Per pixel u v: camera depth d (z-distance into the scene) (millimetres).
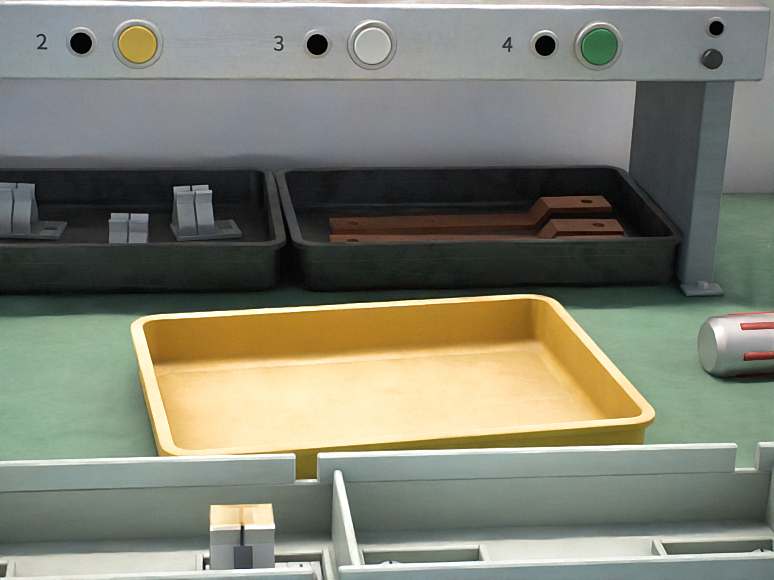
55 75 969
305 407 907
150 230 1169
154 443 871
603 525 708
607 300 1083
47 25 959
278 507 688
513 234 1187
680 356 1001
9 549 674
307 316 958
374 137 1264
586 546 691
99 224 1178
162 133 1243
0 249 1037
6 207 1144
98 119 1233
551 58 1002
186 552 676
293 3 973
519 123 1274
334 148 1263
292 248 1113
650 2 1009
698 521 714
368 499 691
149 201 1206
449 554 674
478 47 994
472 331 986
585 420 904
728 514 715
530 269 1090
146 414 903
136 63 966
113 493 676
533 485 698
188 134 1245
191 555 674
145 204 1206
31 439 870
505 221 1201
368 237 1159
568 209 1197
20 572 657
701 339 984
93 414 901
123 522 682
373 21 974
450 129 1269
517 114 1271
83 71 971
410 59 991
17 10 954
